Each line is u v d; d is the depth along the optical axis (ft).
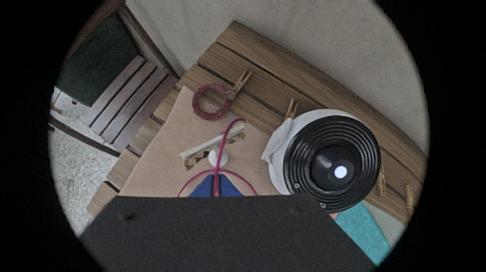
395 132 1.087
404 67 0.751
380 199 0.954
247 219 0.211
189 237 0.175
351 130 0.563
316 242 0.173
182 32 1.616
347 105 1.085
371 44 0.783
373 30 0.716
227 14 1.149
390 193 0.971
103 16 1.258
